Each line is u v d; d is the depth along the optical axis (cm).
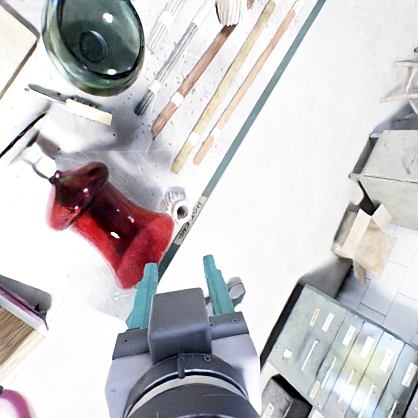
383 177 192.7
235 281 171.9
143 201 45.1
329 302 179.0
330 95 186.4
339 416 146.8
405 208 204.5
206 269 25.2
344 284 243.4
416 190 179.3
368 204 243.5
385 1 199.1
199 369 12.4
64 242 39.7
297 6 53.0
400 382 137.0
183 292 16.3
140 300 21.5
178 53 42.3
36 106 34.8
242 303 179.4
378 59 208.6
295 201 188.3
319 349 169.4
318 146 190.1
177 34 42.7
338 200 216.6
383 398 138.4
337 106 192.9
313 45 168.5
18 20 32.2
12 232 36.0
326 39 173.7
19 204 35.8
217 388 11.4
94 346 129.3
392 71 222.4
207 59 44.8
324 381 155.9
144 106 41.0
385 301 216.1
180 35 43.0
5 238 35.7
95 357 130.6
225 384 12.3
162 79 41.7
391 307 211.5
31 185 36.1
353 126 208.0
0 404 72.6
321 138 190.2
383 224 223.4
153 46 39.4
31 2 32.5
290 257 197.5
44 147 36.1
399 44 220.2
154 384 12.2
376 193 210.6
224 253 162.3
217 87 48.4
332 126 194.2
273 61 54.1
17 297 100.7
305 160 185.6
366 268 223.1
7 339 91.7
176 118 45.4
